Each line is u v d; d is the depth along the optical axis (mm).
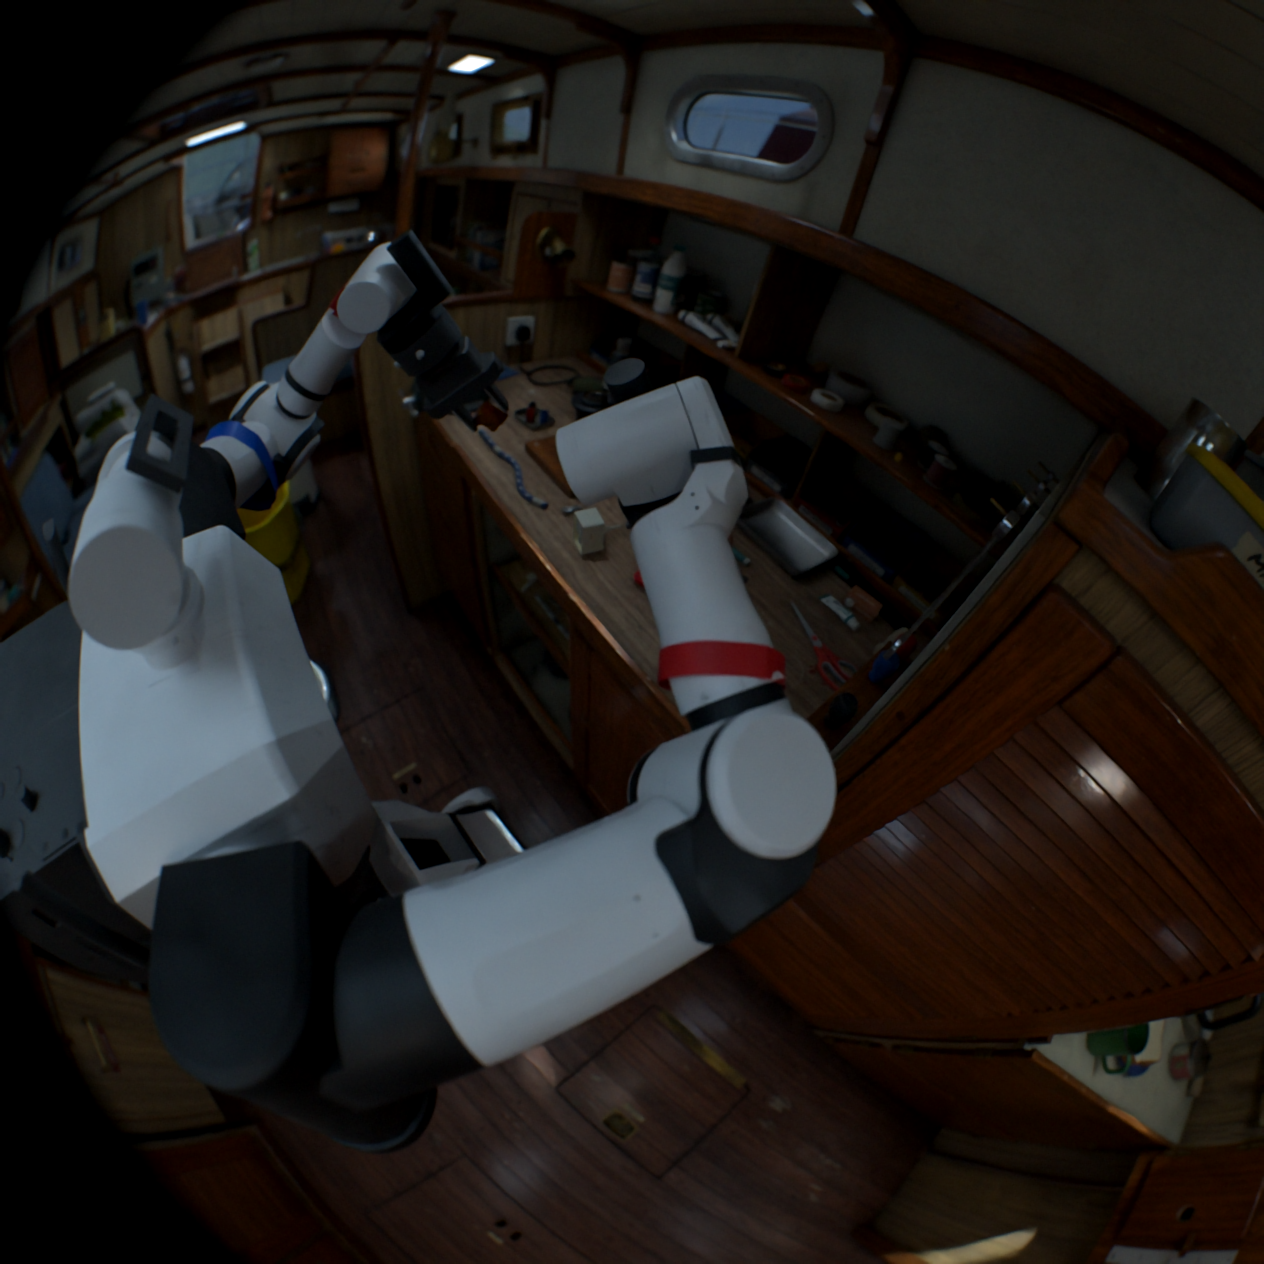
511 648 1464
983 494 908
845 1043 958
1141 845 288
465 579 1236
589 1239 507
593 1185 638
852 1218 698
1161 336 413
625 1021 993
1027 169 390
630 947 175
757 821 213
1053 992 406
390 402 987
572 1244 479
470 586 1221
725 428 307
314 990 89
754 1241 608
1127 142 277
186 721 120
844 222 609
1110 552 235
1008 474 961
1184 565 206
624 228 1113
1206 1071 457
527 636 1493
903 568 1048
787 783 231
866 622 965
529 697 1379
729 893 202
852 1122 934
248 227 1063
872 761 469
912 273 585
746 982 1168
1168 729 245
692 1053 987
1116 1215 261
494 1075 765
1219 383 386
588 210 986
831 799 244
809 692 798
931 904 491
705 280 1214
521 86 750
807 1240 629
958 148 425
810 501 1193
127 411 690
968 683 340
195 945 65
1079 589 272
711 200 709
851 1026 852
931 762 396
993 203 454
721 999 1114
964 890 440
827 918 656
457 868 531
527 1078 794
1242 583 184
